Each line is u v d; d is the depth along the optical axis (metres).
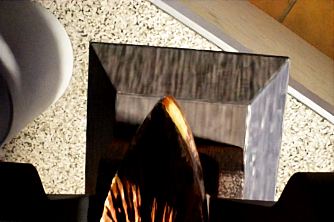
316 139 0.302
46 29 0.267
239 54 0.200
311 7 1.170
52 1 0.285
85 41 0.290
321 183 0.086
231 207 0.132
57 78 0.268
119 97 0.194
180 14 0.285
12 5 0.269
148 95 0.193
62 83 0.280
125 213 0.133
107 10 0.285
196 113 0.192
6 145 0.310
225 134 0.193
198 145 0.192
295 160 0.306
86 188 0.216
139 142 0.129
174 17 0.286
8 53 0.225
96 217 0.145
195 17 0.302
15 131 0.229
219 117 0.192
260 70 0.196
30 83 0.233
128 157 0.129
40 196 0.096
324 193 0.085
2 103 0.213
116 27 0.288
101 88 0.201
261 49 0.565
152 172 0.131
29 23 0.258
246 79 0.195
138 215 0.133
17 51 0.232
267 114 0.197
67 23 0.288
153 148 0.130
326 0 1.164
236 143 0.193
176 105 0.139
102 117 0.202
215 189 0.178
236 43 0.309
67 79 0.287
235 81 0.194
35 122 0.305
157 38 0.289
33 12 0.271
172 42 0.289
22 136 0.308
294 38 0.975
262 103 0.194
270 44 0.655
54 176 0.314
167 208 0.131
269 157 0.202
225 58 0.199
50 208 0.102
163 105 0.128
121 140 0.192
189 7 0.515
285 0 1.168
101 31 0.289
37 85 0.241
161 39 0.289
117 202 0.133
